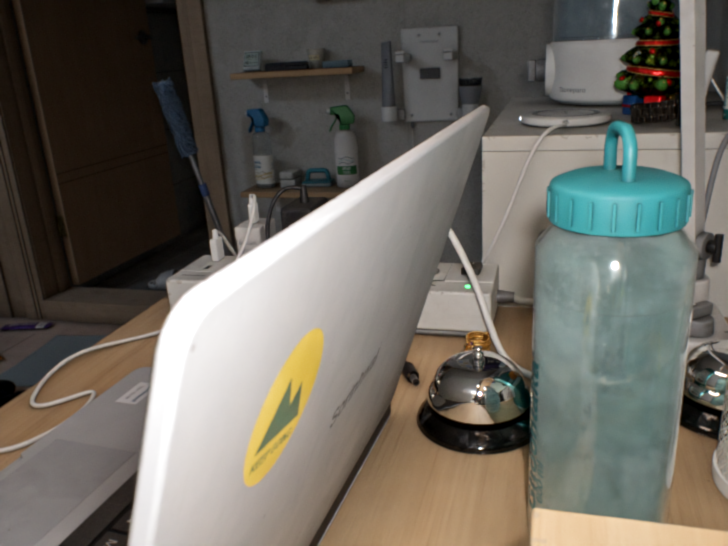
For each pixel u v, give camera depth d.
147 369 0.531
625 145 0.270
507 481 0.399
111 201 2.944
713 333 0.542
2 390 2.003
